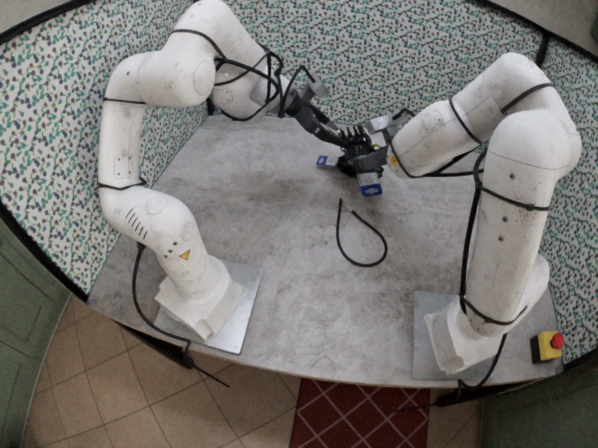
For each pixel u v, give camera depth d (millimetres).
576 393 405
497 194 211
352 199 760
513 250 210
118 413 887
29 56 243
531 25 496
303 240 669
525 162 177
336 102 955
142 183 382
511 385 555
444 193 793
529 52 584
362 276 610
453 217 730
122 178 354
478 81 273
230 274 593
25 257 856
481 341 416
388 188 795
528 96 214
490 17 554
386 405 1001
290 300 570
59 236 436
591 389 352
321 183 798
